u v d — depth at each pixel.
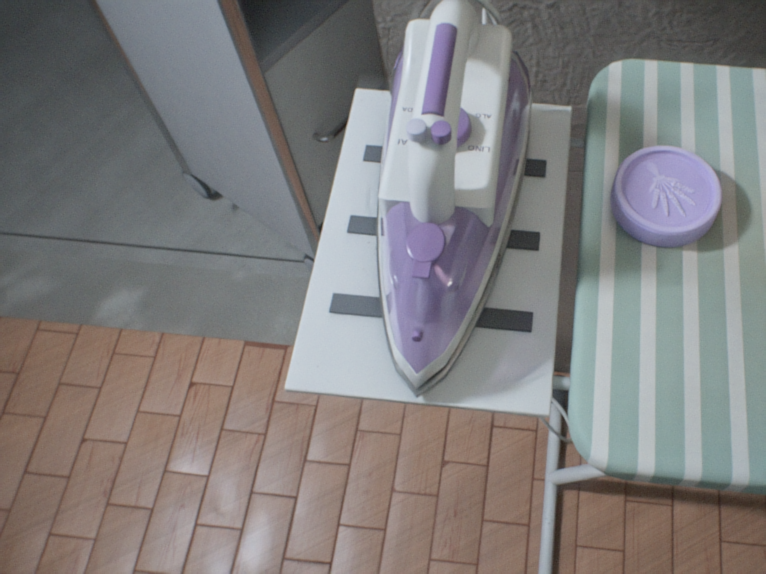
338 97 1.164
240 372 1.441
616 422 0.499
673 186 0.564
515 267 0.580
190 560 1.287
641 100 0.623
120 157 1.671
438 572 1.279
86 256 1.557
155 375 1.438
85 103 1.740
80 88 1.760
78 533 1.306
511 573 1.278
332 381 0.537
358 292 0.570
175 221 1.596
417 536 1.305
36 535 1.305
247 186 1.370
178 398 1.417
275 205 1.350
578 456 1.369
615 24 0.701
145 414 1.403
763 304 0.539
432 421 1.398
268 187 1.300
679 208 0.554
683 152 0.574
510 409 0.528
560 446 1.377
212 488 1.342
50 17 1.861
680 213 0.554
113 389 1.425
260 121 1.102
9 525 1.312
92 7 1.166
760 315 0.535
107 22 1.189
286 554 1.292
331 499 1.334
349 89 1.177
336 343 0.551
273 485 1.344
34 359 1.452
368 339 0.552
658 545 1.299
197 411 1.406
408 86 0.557
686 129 0.610
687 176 0.569
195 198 1.622
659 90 0.628
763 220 0.571
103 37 1.831
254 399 1.417
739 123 0.613
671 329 0.530
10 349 1.462
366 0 1.090
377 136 0.636
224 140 1.262
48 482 1.346
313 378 0.538
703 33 0.699
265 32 1.006
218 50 1.009
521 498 1.335
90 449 1.373
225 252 1.562
